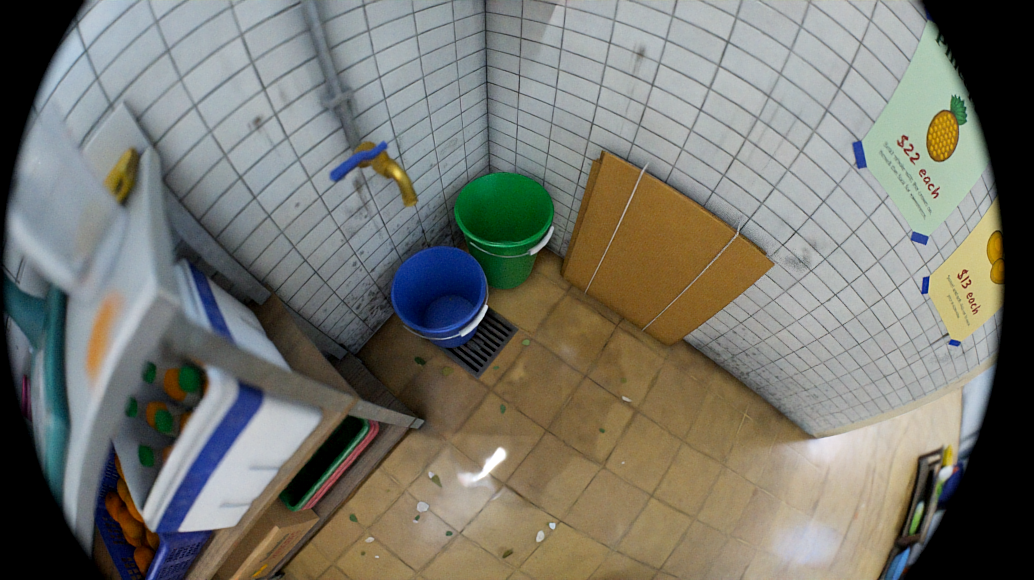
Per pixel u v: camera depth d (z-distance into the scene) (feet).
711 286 2.154
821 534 1.610
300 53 1.074
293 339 1.490
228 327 1.012
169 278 0.399
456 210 2.740
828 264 1.389
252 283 1.451
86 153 0.313
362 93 1.558
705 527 2.138
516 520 2.351
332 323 2.526
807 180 1.222
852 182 0.959
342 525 2.210
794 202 1.383
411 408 2.860
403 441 2.699
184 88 0.669
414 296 3.029
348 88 1.366
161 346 0.948
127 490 0.551
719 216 1.913
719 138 1.523
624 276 2.811
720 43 1.087
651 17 1.230
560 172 2.703
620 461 2.603
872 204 0.896
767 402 2.748
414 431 2.752
